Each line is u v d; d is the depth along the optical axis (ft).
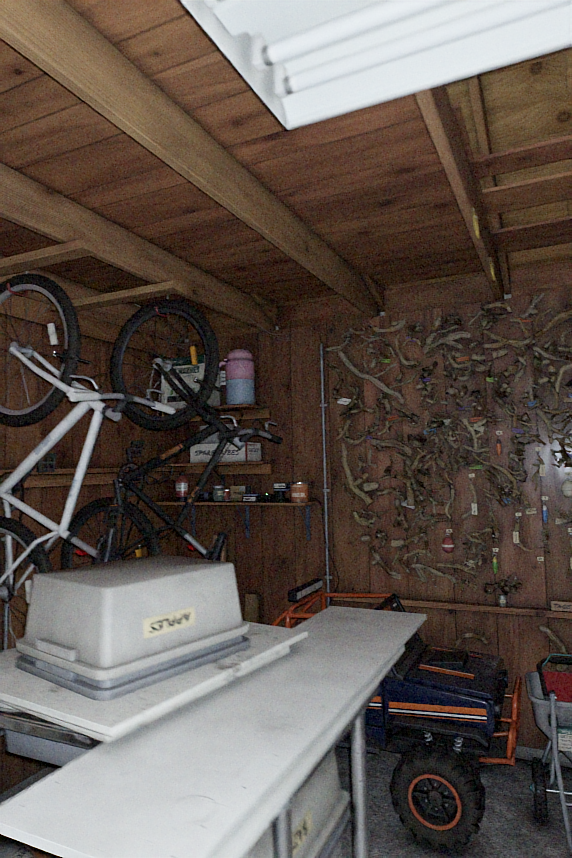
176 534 13.730
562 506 10.291
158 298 12.415
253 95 5.729
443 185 7.674
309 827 4.828
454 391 10.985
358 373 11.874
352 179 7.456
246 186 7.093
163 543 13.267
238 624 5.557
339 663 5.597
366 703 5.159
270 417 12.859
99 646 4.498
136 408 9.690
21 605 9.737
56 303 7.879
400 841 8.172
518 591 10.522
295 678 5.227
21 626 9.716
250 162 6.983
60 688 4.643
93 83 4.746
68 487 10.798
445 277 11.751
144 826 3.104
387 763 10.316
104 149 6.626
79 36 4.628
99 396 6.817
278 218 7.893
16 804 3.339
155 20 4.745
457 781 7.854
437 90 5.158
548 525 10.371
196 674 4.887
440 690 8.504
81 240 7.604
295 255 8.413
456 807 8.012
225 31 3.777
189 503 9.102
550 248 10.607
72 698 4.431
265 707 4.610
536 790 8.369
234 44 3.880
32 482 9.989
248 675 5.331
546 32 3.793
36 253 7.951
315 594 10.779
